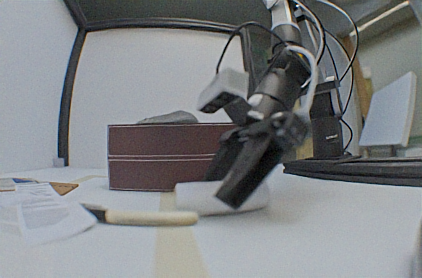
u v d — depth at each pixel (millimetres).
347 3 1130
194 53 769
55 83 493
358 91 1385
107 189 273
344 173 245
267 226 137
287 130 136
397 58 1411
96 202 192
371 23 1497
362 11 990
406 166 125
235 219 161
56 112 522
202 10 1975
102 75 647
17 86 270
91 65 635
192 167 296
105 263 73
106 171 519
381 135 741
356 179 214
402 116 550
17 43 224
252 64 797
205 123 308
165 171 289
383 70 1733
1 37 150
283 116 152
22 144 308
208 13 2038
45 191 175
